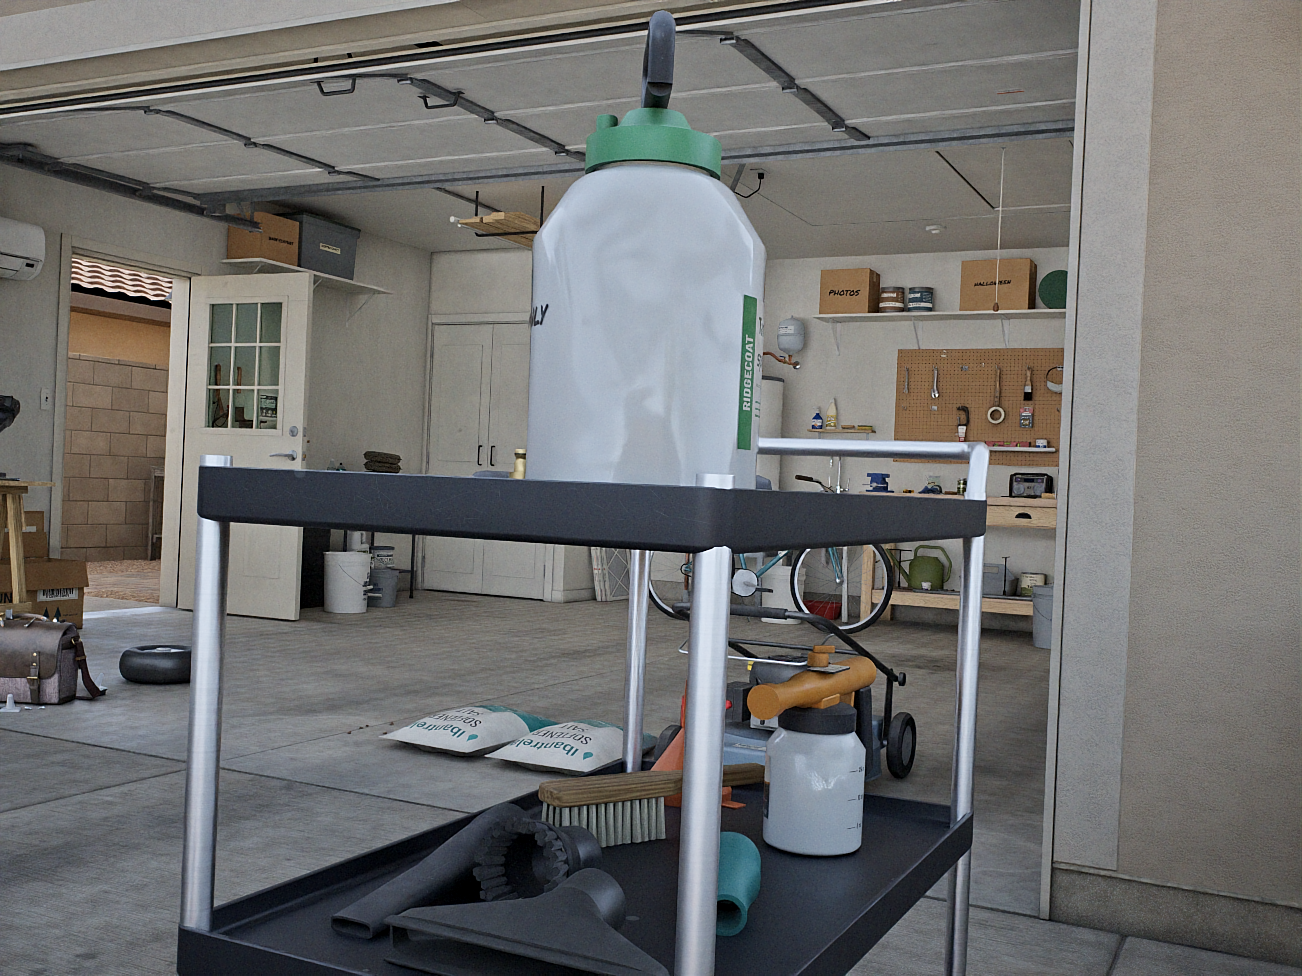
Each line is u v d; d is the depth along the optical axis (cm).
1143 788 265.4
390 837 312.6
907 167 680.7
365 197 812.1
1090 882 270.3
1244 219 258.7
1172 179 264.8
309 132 535.6
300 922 106.8
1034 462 877.2
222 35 380.8
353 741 422.6
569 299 90.8
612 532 82.3
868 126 497.5
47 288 696.7
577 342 90.5
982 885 294.6
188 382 784.0
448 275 989.4
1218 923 259.4
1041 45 397.8
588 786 132.2
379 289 892.7
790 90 443.9
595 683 567.4
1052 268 876.5
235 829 314.0
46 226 694.7
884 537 109.6
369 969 97.3
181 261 776.3
